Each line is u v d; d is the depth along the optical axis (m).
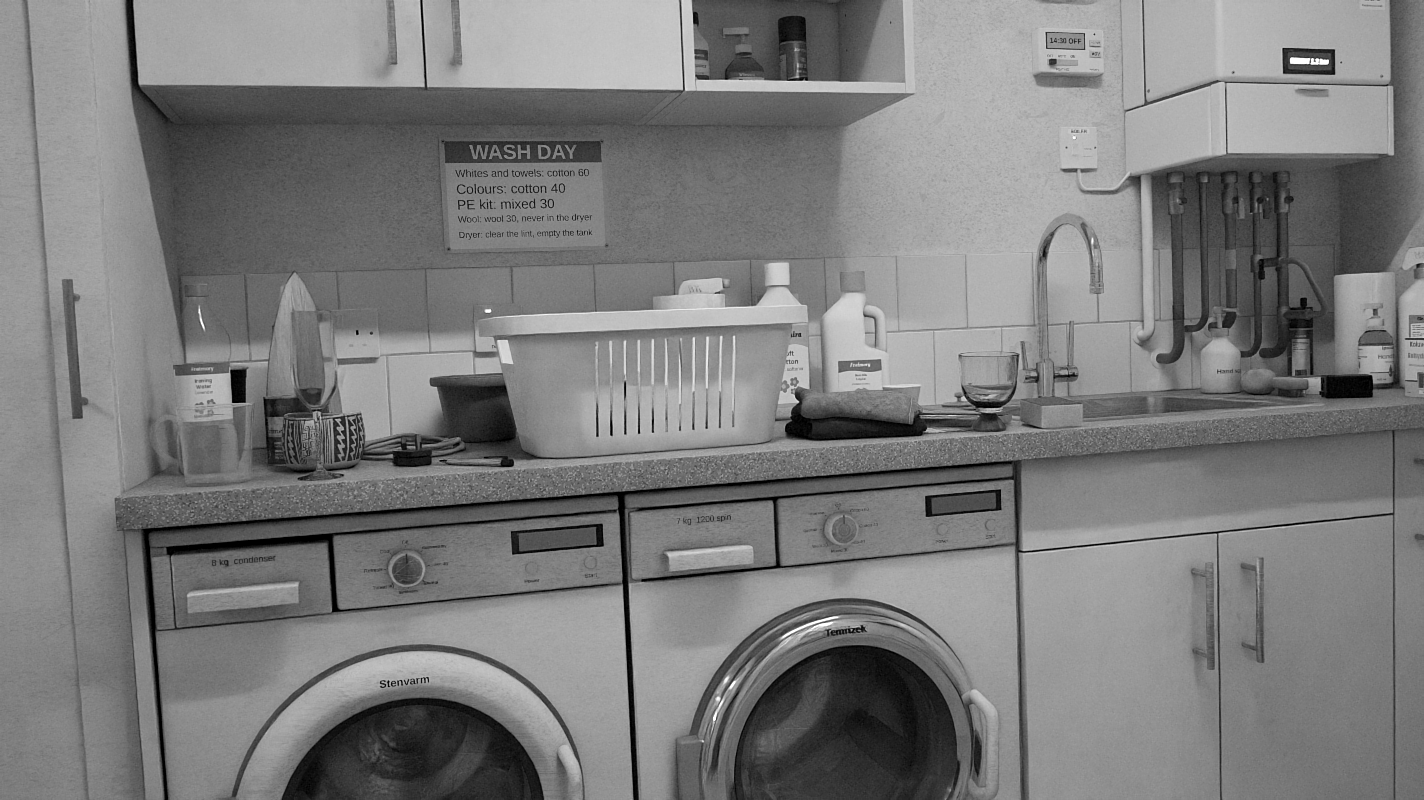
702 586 1.674
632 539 1.641
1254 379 2.277
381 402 2.088
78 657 1.481
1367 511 1.967
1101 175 2.460
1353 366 2.408
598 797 1.649
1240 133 2.194
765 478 1.639
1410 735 2.015
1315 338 2.613
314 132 2.045
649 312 1.625
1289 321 2.498
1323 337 2.618
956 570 1.779
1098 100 2.449
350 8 1.747
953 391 2.383
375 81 1.762
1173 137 2.312
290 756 1.492
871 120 2.318
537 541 1.604
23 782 1.477
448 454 1.791
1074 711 1.835
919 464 1.700
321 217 2.055
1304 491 1.930
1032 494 1.796
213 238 2.010
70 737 1.489
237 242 2.020
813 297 2.294
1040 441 1.750
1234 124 2.190
